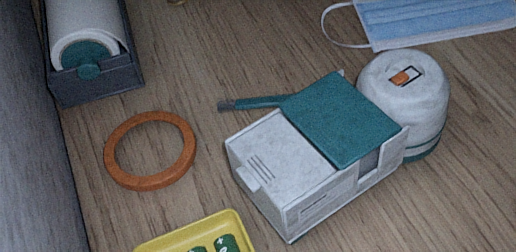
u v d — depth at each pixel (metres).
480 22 0.461
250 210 0.373
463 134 0.394
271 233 0.360
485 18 0.463
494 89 0.416
